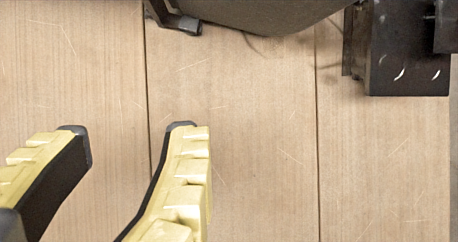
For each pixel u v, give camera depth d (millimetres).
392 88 252
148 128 299
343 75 316
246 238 311
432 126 336
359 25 288
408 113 332
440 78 257
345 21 316
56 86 285
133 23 293
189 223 106
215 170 306
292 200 317
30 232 109
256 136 310
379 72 250
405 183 334
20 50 280
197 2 218
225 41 304
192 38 300
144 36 297
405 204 334
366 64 271
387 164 330
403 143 332
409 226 335
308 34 315
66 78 286
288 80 314
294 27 222
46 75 283
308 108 317
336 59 320
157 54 296
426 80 256
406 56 253
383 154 329
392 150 331
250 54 308
